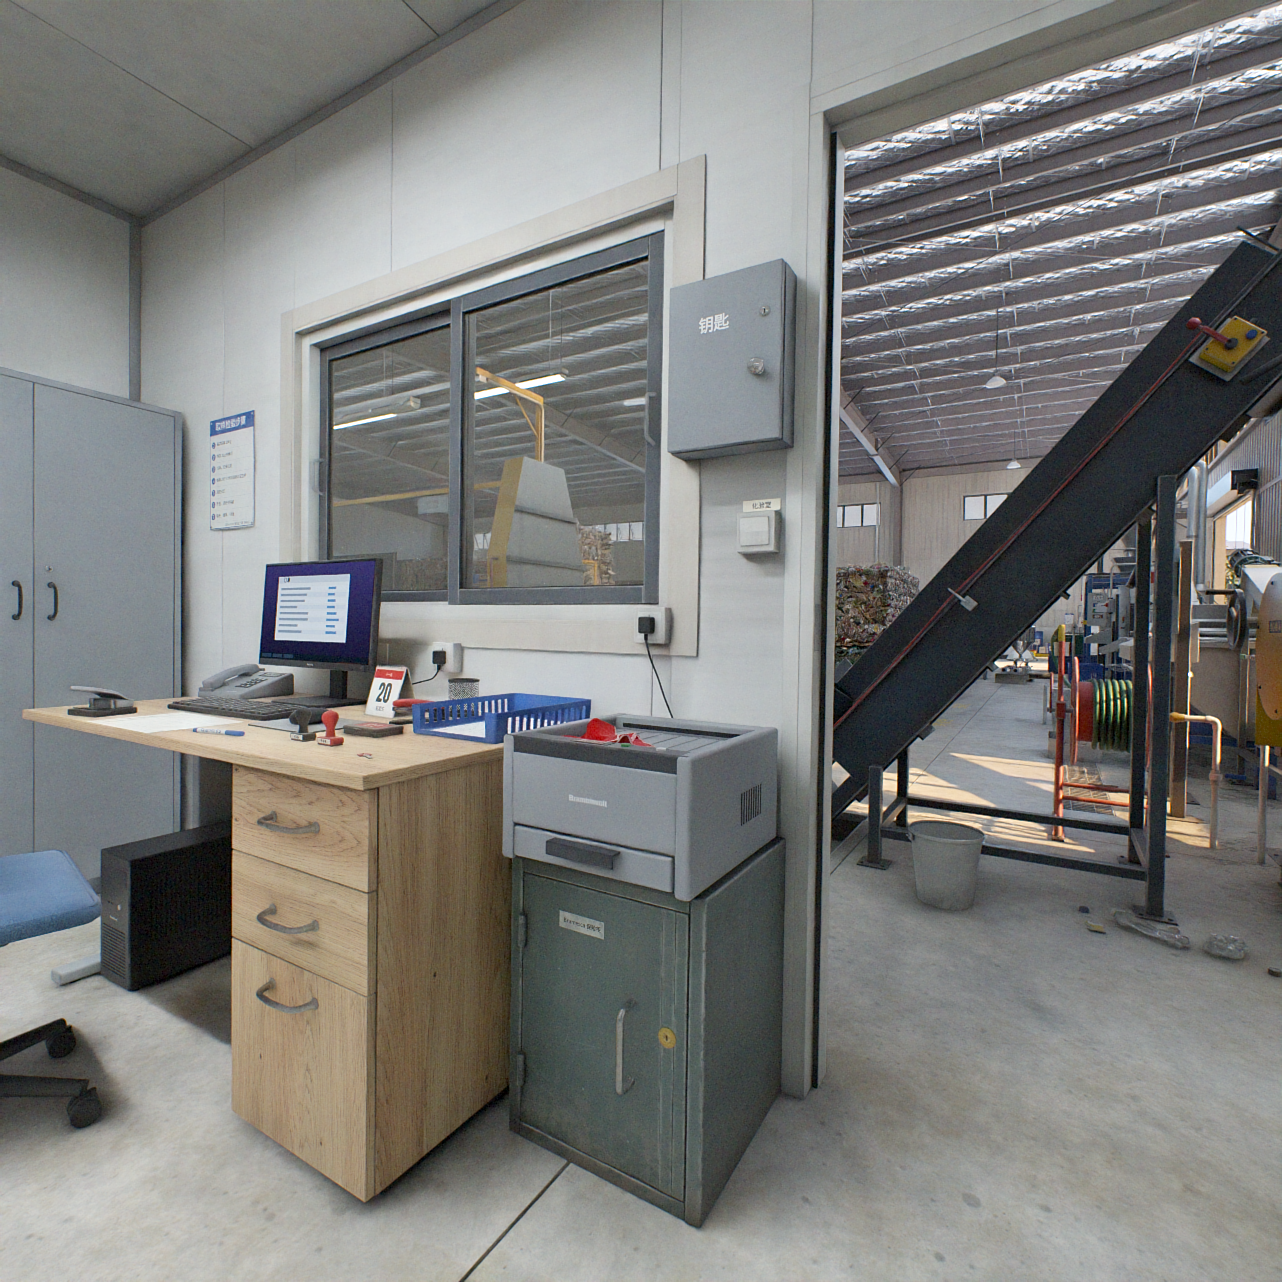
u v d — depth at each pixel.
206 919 1.962
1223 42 9.380
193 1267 1.050
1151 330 17.841
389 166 2.100
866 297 16.804
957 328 18.086
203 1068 1.514
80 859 2.402
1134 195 12.817
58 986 1.841
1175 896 2.593
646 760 1.128
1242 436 16.484
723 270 1.530
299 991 1.223
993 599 2.689
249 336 2.498
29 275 2.597
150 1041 1.608
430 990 1.242
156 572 2.586
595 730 1.354
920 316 17.425
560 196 1.763
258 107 2.270
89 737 2.416
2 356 2.536
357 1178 1.143
